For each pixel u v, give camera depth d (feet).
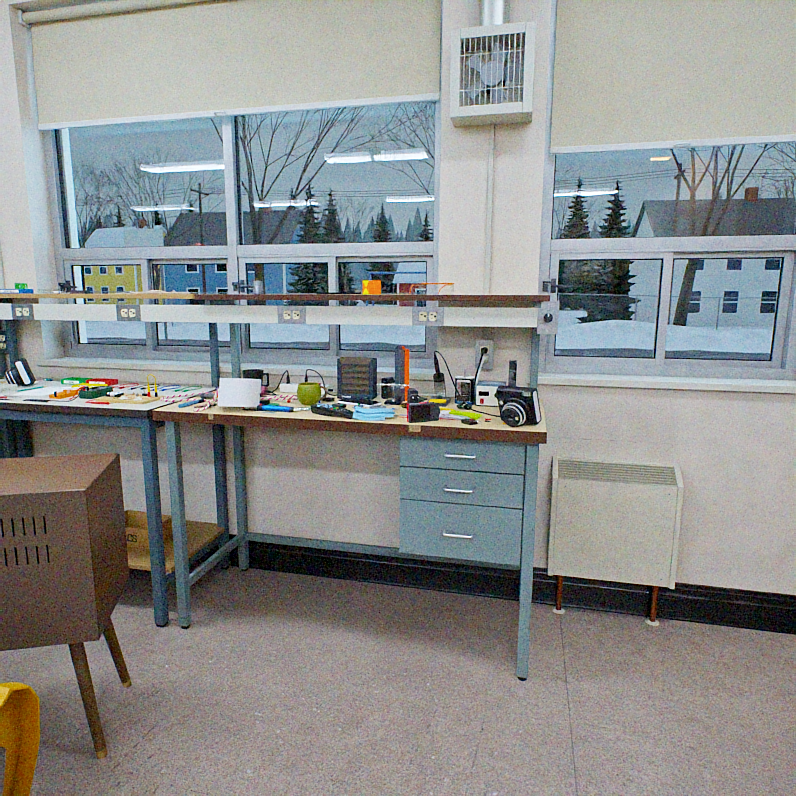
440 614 7.920
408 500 6.533
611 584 7.931
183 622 7.531
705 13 6.847
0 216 9.288
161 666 6.804
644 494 7.298
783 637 7.406
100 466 5.614
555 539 7.665
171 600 8.266
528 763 5.409
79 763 5.398
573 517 7.559
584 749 5.577
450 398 7.564
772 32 6.726
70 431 9.681
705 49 6.905
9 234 9.306
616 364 7.874
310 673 6.684
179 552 7.358
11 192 9.164
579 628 7.596
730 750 5.568
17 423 9.652
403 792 5.091
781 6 6.664
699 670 6.752
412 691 6.385
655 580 7.447
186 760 5.435
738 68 6.856
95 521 5.202
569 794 5.075
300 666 6.809
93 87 8.838
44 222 9.436
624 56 7.115
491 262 7.620
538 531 8.086
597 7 7.101
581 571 7.655
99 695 6.311
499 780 5.219
